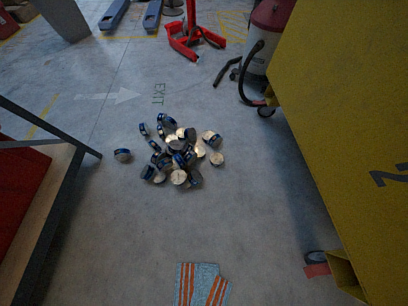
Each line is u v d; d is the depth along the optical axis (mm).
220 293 495
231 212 635
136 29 1522
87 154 773
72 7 1245
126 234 590
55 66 1176
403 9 236
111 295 497
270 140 828
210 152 785
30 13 1627
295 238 587
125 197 663
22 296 397
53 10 1154
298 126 514
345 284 398
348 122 340
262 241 582
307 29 447
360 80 309
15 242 440
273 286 513
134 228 601
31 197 497
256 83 1085
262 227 607
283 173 728
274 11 687
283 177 718
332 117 381
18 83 1066
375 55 280
